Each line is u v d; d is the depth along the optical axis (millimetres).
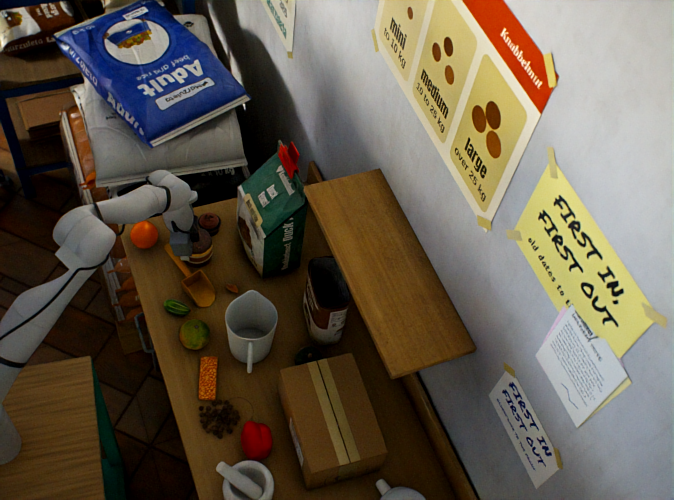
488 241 1508
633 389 1198
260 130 2937
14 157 3146
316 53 2152
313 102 2280
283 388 1941
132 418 2853
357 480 1931
